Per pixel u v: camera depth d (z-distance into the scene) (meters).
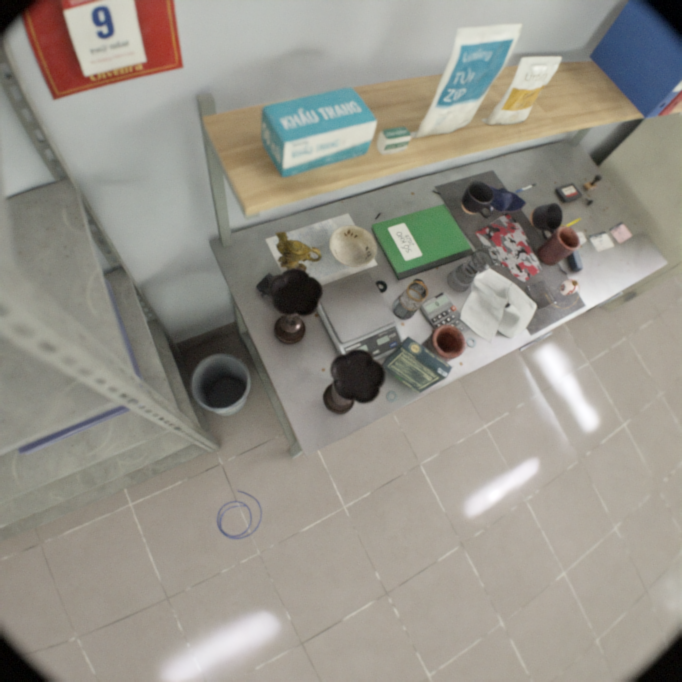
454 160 1.459
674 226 1.734
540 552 1.858
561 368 2.250
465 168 1.485
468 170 1.484
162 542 1.597
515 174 1.528
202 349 1.917
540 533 1.892
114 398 0.609
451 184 1.439
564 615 1.764
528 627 1.720
